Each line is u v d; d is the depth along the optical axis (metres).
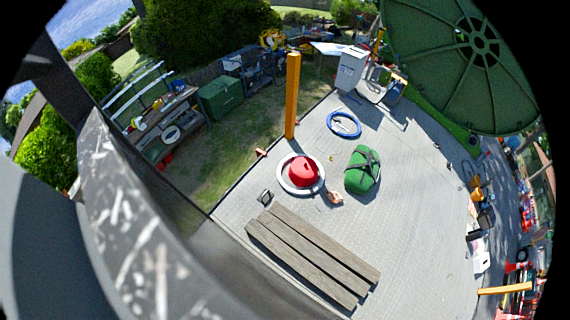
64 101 0.116
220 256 0.190
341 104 1.323
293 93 0.794
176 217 0.180
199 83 2.467
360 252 0.863
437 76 0.932
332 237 0.905
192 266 0.078
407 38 0.847
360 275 0.765
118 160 0.111
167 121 1.810
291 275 0.844
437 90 1.063
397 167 1.059
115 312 0.075
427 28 0.560
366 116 1.264
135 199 0.095
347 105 1.319
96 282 0.079
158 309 0.069
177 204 0.290
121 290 0.072
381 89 1.475
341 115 1.262
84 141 0.137
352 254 0.793
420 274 0.770
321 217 0.950
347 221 0.934
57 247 0.058
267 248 0.845
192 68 3.716
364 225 0.919
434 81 1.012
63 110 0.124
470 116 0.880
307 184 0.999
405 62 1.120
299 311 0.210
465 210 0.888
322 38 2.965
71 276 0.058
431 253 0.808
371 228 0.909
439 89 1.031
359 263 0.773
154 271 0.077
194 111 2.297
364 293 0.714
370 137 1.167
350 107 1.308
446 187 0.981
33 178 0.050
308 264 0.790
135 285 0.074
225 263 0.175
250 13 3.070
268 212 0.896
